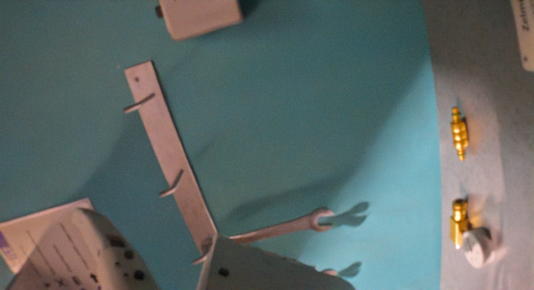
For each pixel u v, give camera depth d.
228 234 0.568
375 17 0.467
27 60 0.419
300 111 0.505
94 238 0.131
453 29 0.396
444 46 0.434
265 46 0.465
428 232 0.624
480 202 0.444
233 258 0.143
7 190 0.487
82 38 0.424
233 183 0.534
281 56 0.473
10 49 0.407
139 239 0.552
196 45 0.453
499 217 0.398
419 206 0.598
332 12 0.458
